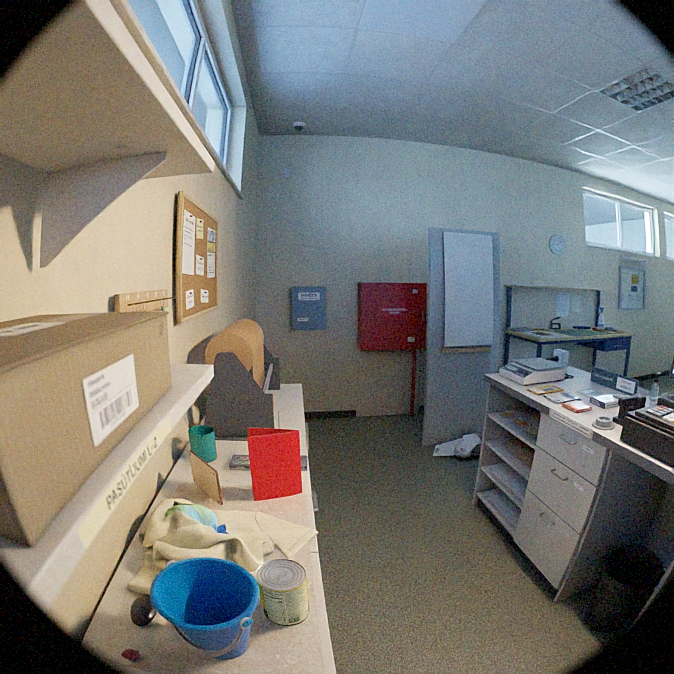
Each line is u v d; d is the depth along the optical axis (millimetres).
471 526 1912
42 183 391
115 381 261
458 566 1562
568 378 1844
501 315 4019
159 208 943
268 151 3512
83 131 291
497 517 1837
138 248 815
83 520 152
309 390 3823
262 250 3617
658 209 4271
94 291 600
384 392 3929
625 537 1146
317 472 2691
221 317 1929
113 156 388
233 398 1199
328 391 3850
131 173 405
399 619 1225
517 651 907
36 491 130
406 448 3106
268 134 3466
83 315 366
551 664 774
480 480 2130
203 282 1419
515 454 1847
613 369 4376
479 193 3841
